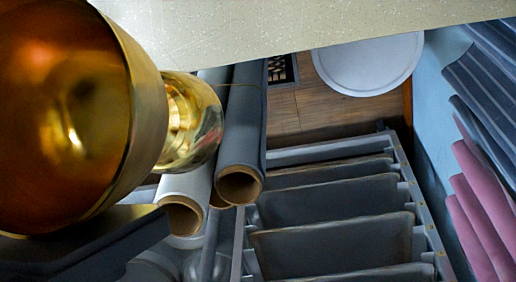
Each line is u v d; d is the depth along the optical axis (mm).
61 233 84
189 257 1634
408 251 1200
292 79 1147
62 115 117
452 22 400
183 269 1677
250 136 611
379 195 1322
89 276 74
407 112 1402
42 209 96
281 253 1231
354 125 1518
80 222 77
